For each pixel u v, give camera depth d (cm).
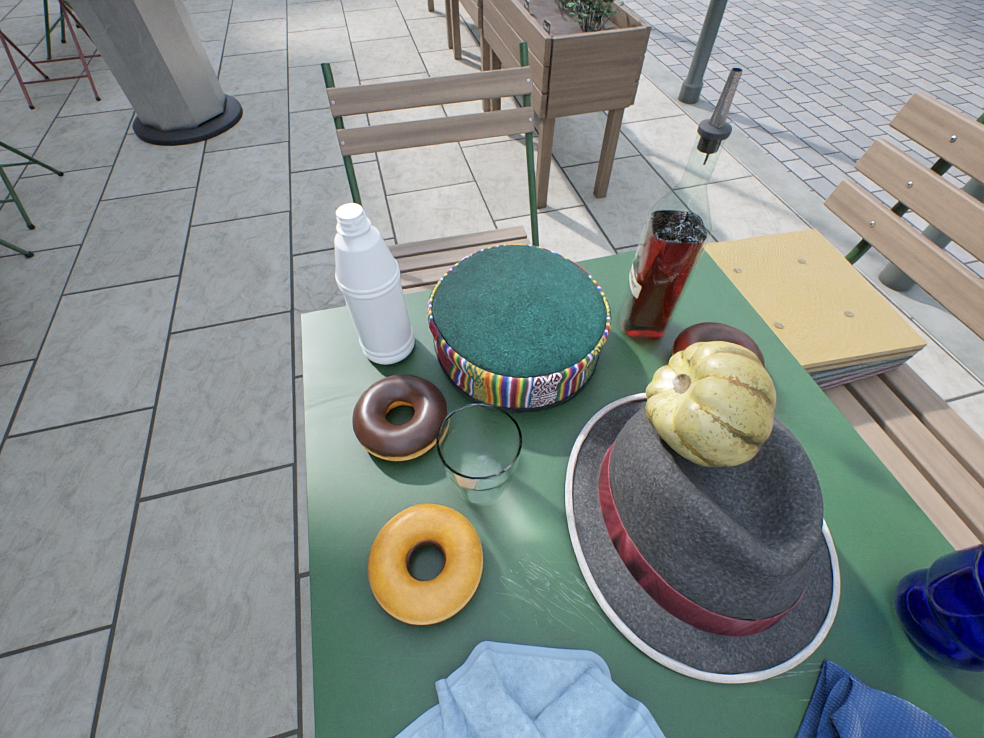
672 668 38.1
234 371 146.5
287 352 150.8
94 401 140.4
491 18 191.0
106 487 123.9
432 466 49.5
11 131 239.6
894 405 83.4
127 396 141.3
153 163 219.9
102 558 113.1
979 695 37.2
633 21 153.6
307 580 109.8
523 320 49.2
